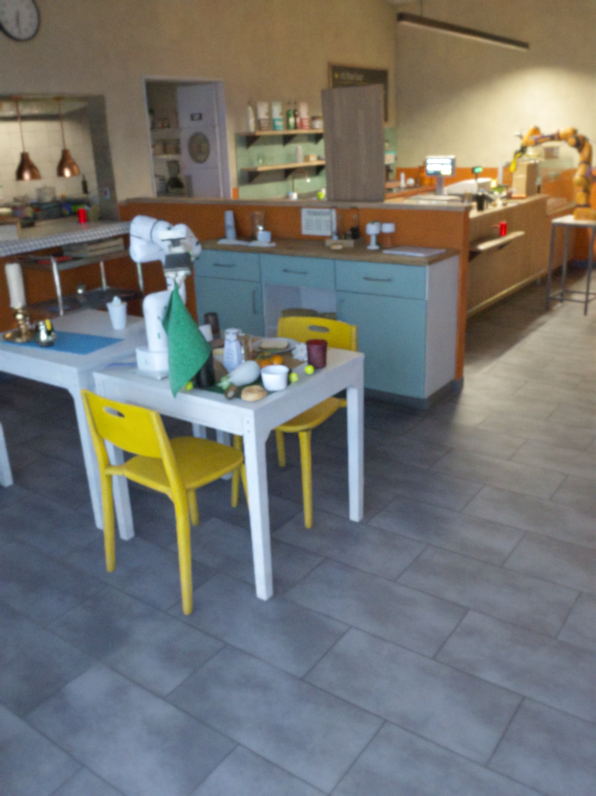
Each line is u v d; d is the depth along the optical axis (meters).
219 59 6.201
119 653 2.287
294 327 3.242
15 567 2.781
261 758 1.871
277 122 6.771
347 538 2.889
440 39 8.231
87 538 2.969
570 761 1.809
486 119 8.219
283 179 7.240
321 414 2.980
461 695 2.052
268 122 6.654
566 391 4.352
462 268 4.166
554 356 5.015
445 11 8.090
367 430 3.919
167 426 4.096
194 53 5.948
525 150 6.313
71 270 5.345
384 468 3.471
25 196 8.782
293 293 4.822
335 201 4.570
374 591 2.546
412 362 4.046
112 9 5.199
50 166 9.451
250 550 2.835
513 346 5.281
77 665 2.239
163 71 5.712
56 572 2.739
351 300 4.159
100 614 2.483
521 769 1.796
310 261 4.245
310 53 7.240
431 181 8.748
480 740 1.893
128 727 1.989
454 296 4.179
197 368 2.316
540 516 2.979
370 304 4.090
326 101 4.422
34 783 1.815
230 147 6.526
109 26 5.207
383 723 1.967
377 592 2.540
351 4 7.673
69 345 3.046
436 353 4.109
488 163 8.372
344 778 1.800
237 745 1.916
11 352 2.998
